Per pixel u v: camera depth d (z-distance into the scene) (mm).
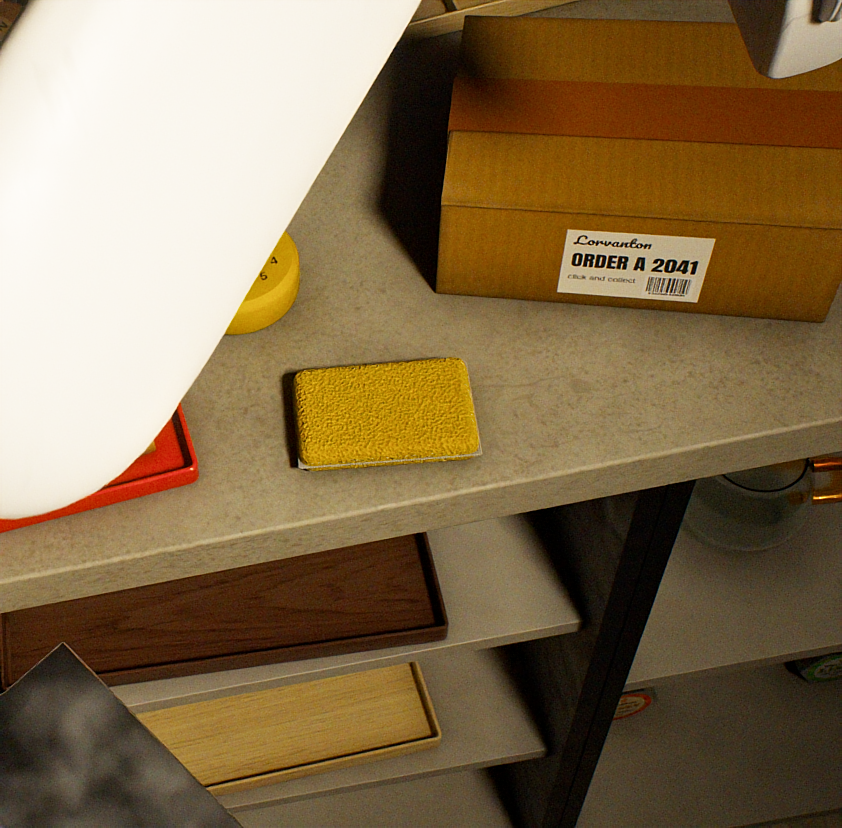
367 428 889
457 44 1096
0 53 253
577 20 963
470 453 879
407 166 1035
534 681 1361
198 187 269
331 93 287
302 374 921
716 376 896
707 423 878
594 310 938
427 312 959
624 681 1189
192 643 1177
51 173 251
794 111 887
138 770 808
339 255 998
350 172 1040
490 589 1166
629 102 912
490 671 1400
